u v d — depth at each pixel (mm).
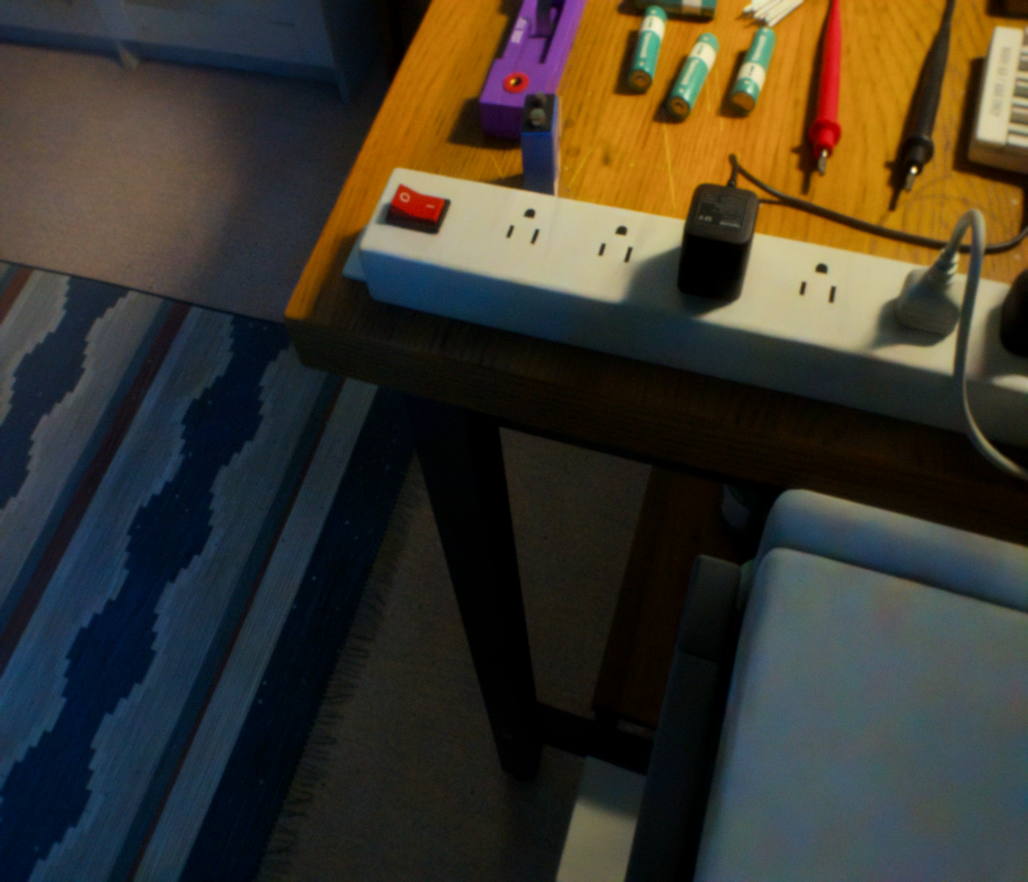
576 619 1268
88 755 1264
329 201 1685
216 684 1287
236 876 1168
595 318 416
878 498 414
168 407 1515
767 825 167
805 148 477
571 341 435
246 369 1530
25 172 1833
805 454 408
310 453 1440
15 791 1254
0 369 1599
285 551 1367
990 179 453
